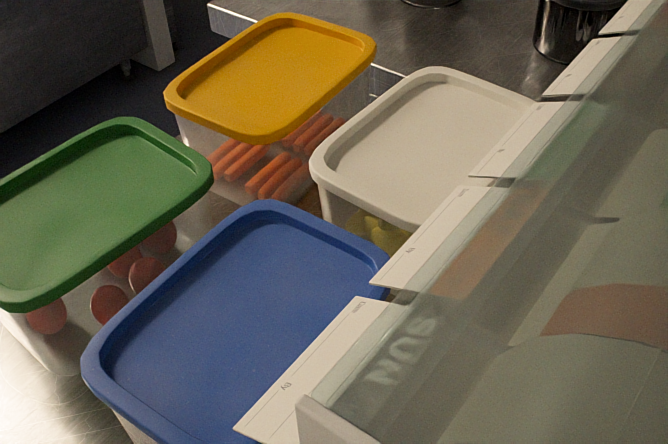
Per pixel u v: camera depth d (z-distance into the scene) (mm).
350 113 707
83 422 466
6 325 526
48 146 2156
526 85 735
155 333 410
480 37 807
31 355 506
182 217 606
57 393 483
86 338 516
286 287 433
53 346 511
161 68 2444
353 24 836
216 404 375
